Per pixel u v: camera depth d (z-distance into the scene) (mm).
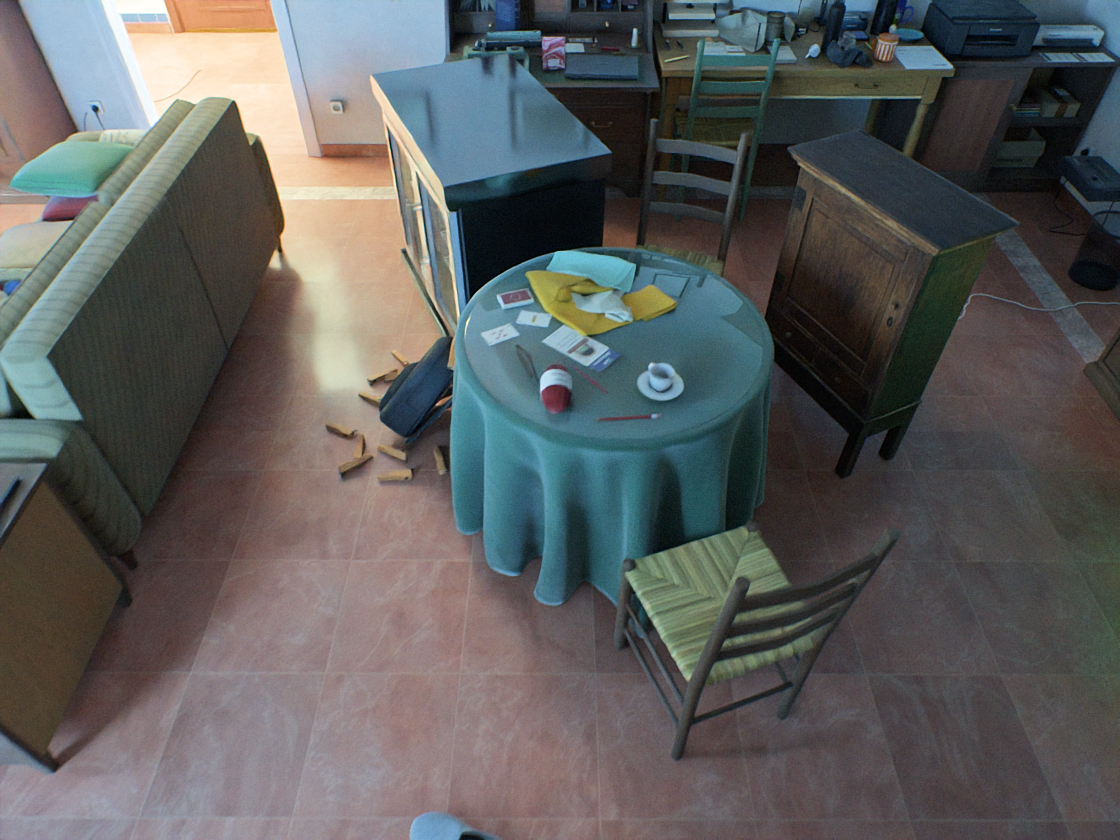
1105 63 3681
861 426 2578
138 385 2413
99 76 4237
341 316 3456
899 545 2563
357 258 3788
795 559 2524
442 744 2099
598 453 1912
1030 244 3860
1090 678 2229
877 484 2751
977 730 2123
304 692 2206
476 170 2492
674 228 3977
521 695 2197
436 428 2955
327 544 2572
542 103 2861
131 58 4235
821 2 3954
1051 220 4022
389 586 2455
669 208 2962
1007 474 2782
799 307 2694
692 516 2109
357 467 2815
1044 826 1949
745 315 2271
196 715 2159
